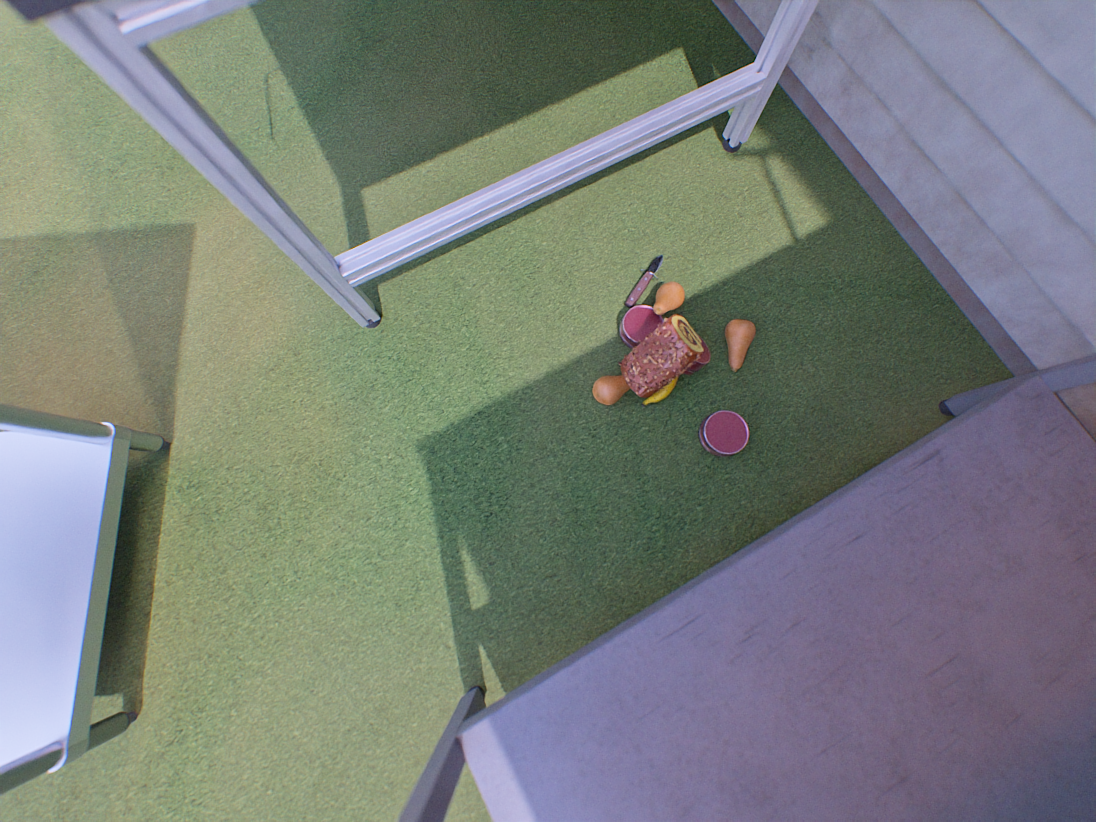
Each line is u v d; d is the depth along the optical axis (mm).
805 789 682
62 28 423
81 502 874
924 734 698
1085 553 760
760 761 691
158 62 502
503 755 695
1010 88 846
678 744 697
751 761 691
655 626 737
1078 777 683
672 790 683
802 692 713
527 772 690
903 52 978
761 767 689
